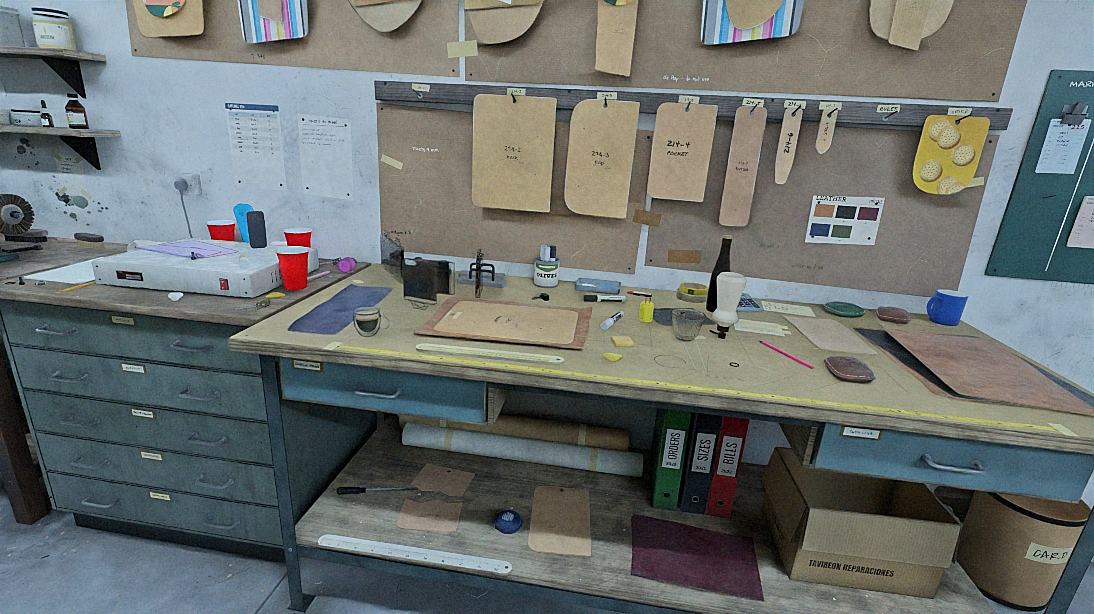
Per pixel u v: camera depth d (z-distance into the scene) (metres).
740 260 1.783
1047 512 1.774
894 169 1.627
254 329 1.305
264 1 1.709
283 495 1.438
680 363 1.243
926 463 1.113
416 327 1.374
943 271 1.694
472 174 1.782
